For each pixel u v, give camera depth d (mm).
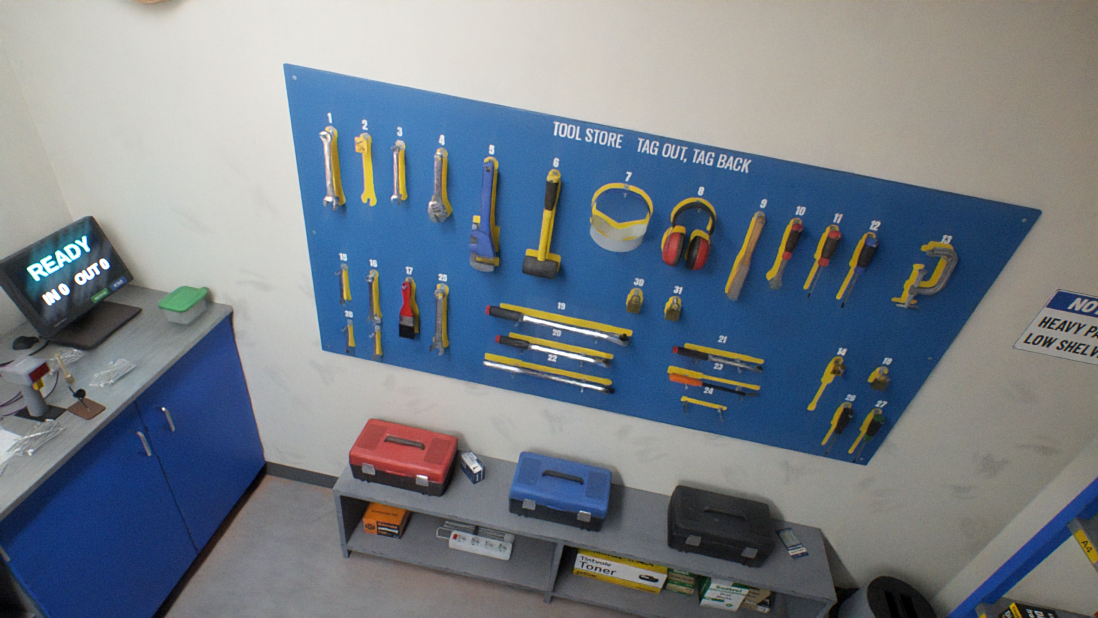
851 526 2248
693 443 2118
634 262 1705
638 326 1834
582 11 1362
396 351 2052
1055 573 1883
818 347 1779
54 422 1559
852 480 2106
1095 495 1322
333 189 1668
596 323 1851
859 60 1335
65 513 1557
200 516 2168
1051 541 1421
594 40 1394
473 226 1663
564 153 1547
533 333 1913
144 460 1814
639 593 2329
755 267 1655
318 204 1752
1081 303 1589
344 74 1527
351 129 1598
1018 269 1562
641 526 2165
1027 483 1990
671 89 1432
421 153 1608
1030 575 1976
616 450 2200
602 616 2332
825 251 1546
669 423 2054
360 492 2109
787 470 2126
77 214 1935
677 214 1547
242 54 1542
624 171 1551
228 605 2162
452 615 2251
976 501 2074
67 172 1844
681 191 1559
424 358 2051
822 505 2205
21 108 1712
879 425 1858
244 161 1726
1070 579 1826
